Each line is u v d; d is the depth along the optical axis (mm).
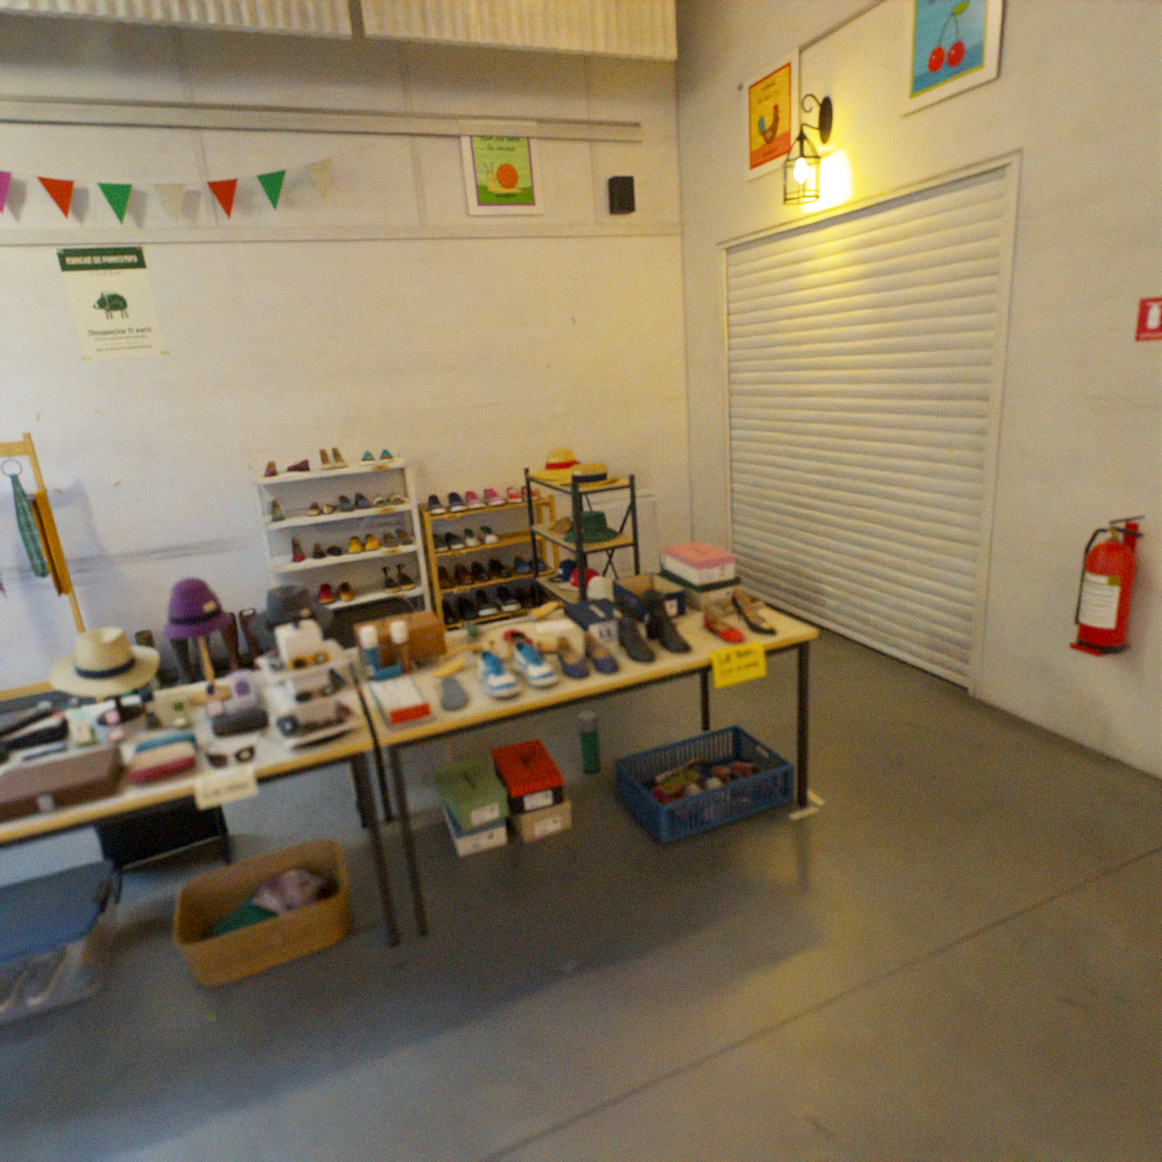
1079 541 3123
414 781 3394
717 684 2620
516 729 3804
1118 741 3119
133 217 4198
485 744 3677
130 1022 2209
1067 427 3085
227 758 2117
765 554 5272
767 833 2837
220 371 4535
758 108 4440
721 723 3700
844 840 2763
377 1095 1924
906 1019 2020
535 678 2470
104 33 3969
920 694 3836
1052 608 3288
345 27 3754
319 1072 2001
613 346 5461
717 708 3858
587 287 5286
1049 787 2982
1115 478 2944
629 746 3551
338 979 2306
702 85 4930
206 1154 1810
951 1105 1787
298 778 3498
